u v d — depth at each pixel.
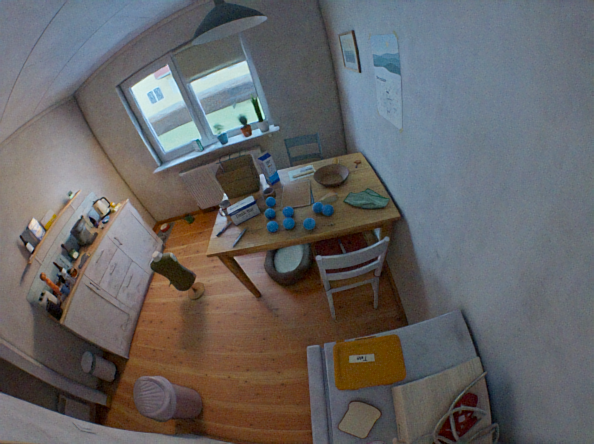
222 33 0.870
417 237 0.960
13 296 0.601
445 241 0.691
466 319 0.555
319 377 0.570
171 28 1.350
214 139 2.346
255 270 2.004
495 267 0.410
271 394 1.160
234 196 1.642
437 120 0.566
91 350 1.342
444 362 0.473
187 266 2.263
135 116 2.011
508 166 0.318
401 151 0.935
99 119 1.838
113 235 1.779
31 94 0.573
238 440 0.912
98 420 0.841
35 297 0.883
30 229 0.951
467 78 0.354
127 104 1.864
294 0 1.301
